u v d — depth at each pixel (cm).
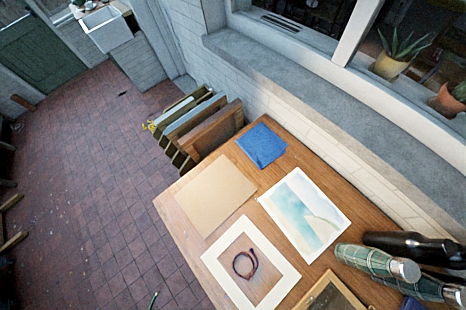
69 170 177.5
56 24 201.8
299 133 67.8
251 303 46.9
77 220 150.2
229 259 53.2
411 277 25.9
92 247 137.7
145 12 151.8
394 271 28.1
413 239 33.4
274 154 68.1
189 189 65.1
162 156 172.4
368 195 56.4
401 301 41.9
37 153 195.3
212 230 57.5
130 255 132.4
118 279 124.7
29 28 186.1
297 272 49.3
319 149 63.7
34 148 200.1
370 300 43.5
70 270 130.1
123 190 159.7
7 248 138.5
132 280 123.7
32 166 186.7
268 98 69.6
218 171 67.3
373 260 33.8
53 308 116.9
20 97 215.3
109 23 145.3
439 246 27.4
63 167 180.3
